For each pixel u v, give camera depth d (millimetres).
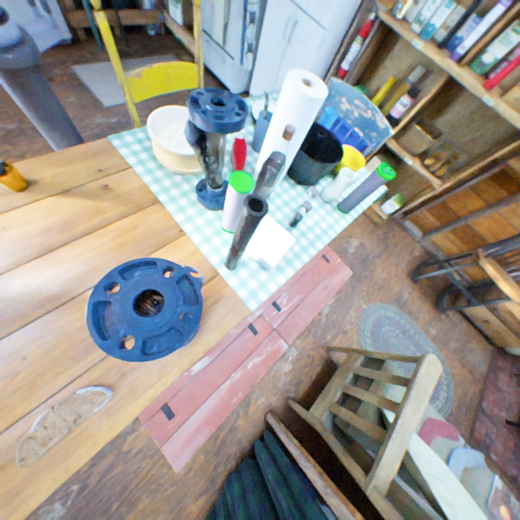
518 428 1364
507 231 1424
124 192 453
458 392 1358
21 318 326
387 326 1413
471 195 1455
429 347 1430
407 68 1266
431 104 1278
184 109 507
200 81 576
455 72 990
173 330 188
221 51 1711
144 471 846
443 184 1298
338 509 486
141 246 417
